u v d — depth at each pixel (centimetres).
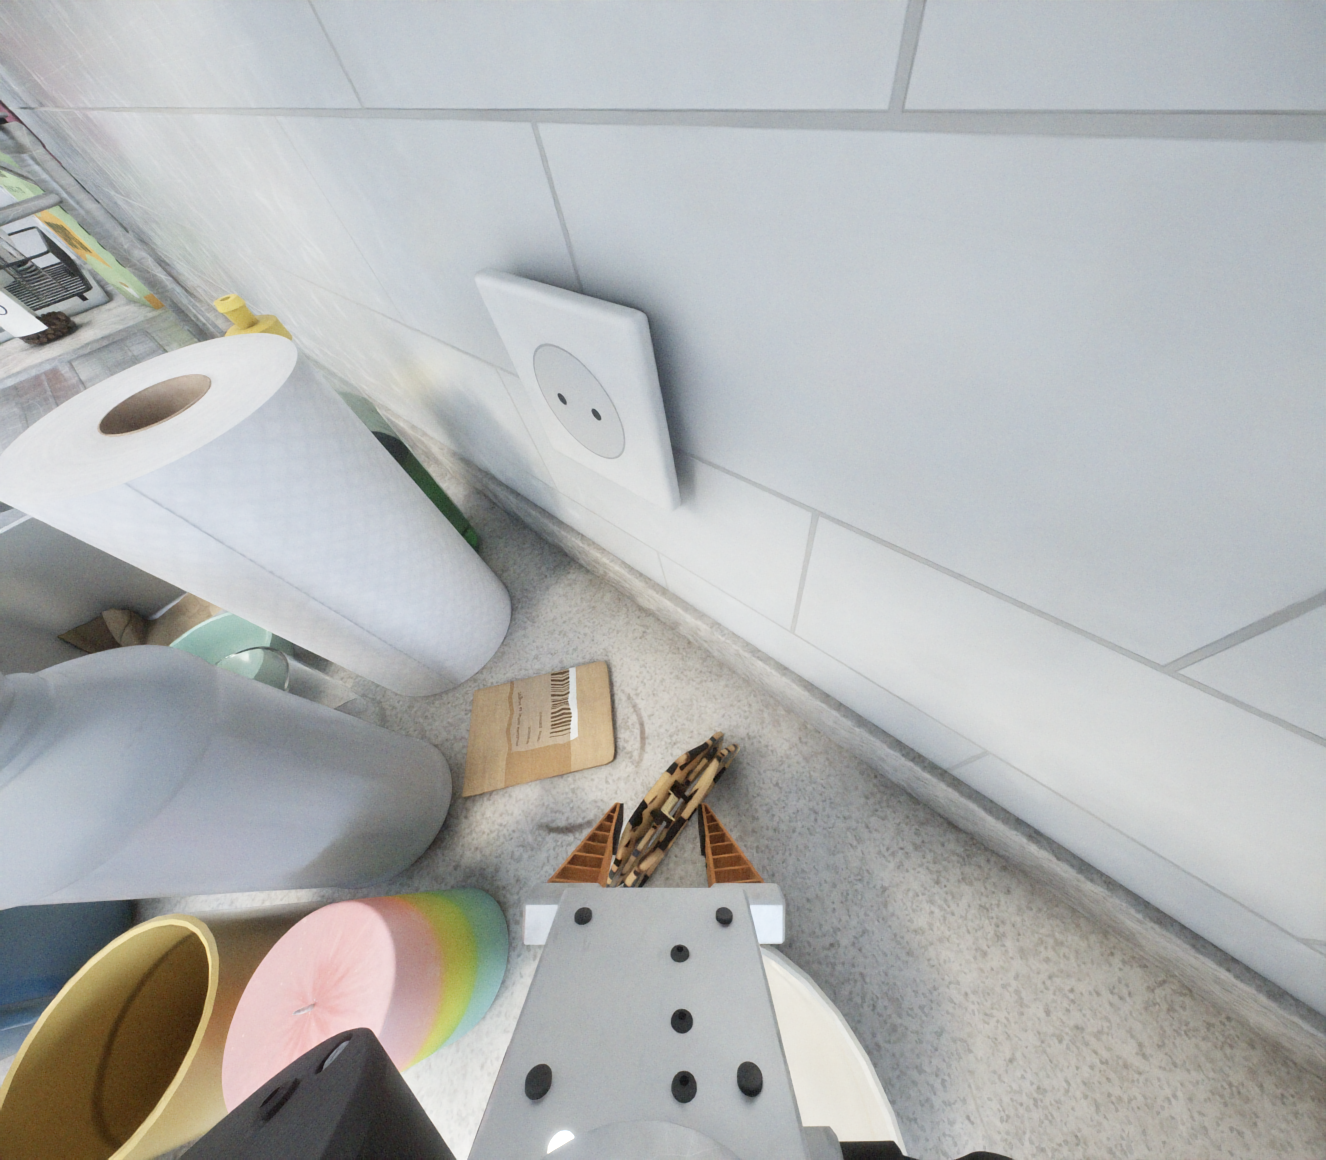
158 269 52.6
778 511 16.8
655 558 28.9
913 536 13.3
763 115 8.4
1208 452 7.6
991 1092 20.0
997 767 19.6
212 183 33.8
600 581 39.2
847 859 25.5
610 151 10.9
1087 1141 18.9
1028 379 8.6
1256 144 5.4
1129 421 8.0
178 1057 21.6
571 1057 10.5
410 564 26.8
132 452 17.4
